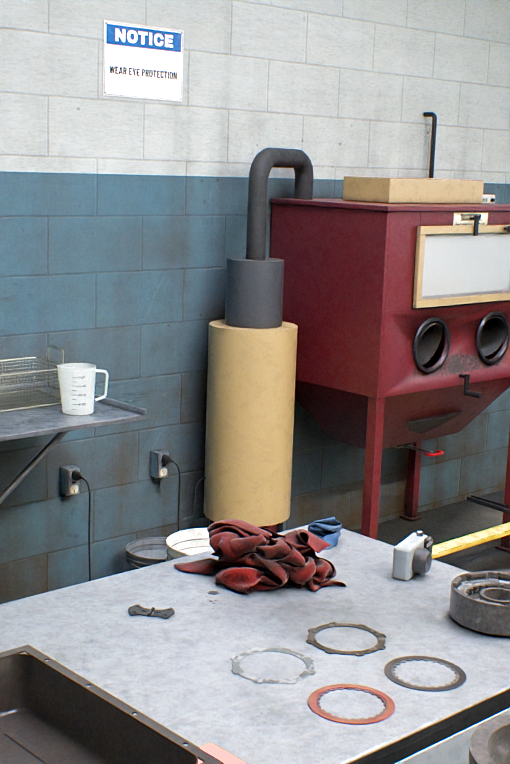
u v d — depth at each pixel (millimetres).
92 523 4372
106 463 4372
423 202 4669
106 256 4225
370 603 2065
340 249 4467
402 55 5127
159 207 4353
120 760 1462
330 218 4490
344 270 4462
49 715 1578
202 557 2273
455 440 5834
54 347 3927
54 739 1541
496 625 1928
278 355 4339
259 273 4314
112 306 4278
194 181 4447
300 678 1750
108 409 3779
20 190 3944
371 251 4352
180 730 1581
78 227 4125
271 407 4363
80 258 4151
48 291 4082
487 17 5484
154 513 4571
